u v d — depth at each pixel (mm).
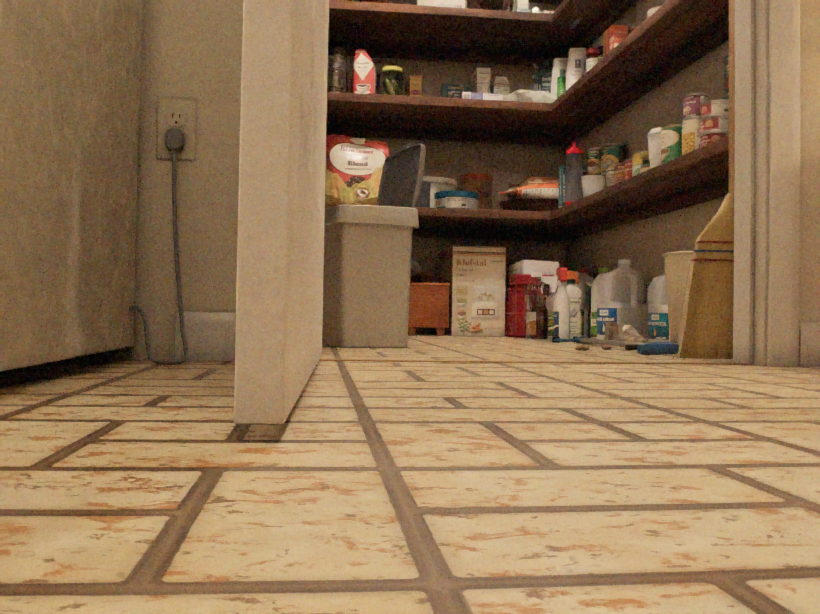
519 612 247
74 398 808
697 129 2151
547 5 3804
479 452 537
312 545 316
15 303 840
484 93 3368
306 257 837
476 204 3338
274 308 558
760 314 1580
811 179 1582
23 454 495
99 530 329
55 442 542
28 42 857
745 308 1617
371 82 3320
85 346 1102
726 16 2223
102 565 284
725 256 1760
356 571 285
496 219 3334
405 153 2306
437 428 647
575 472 473
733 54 1777
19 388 895
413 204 2172
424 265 3722
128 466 466
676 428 667
